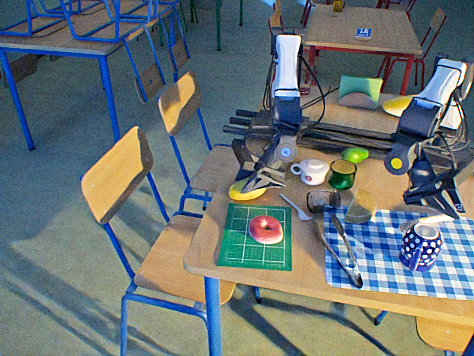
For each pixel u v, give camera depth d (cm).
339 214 116.5
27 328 170.9
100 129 312.5
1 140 296.7
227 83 389.9
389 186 128.2
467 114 347.3
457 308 90.8
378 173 133.9
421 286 95.7
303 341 169.5
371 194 124.6
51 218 228.3
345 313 181.2
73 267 199.4
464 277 98.1
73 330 170.9
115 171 128.6
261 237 105.2
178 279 135.2
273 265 100.1
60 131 308.9
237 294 188.6
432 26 347.8
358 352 165.7
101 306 181.3
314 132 151.1
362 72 421.3
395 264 101.2
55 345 165.0
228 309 181.8
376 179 131.1
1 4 378.2
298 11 627.1
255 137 151.0
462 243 107.7
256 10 626.5
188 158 281.6
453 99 110.9
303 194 123.9
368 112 170.5
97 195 120.2
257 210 117.0
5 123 318.0
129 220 228.5
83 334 169.5
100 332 170.6
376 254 103.9
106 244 212.8
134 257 205.9
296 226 112.2
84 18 283.7
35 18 279.3
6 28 255.7
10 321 173.4
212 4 619.6
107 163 125.1
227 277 98.8
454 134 131.0
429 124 90.4
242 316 178.9
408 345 168.6
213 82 391.2
